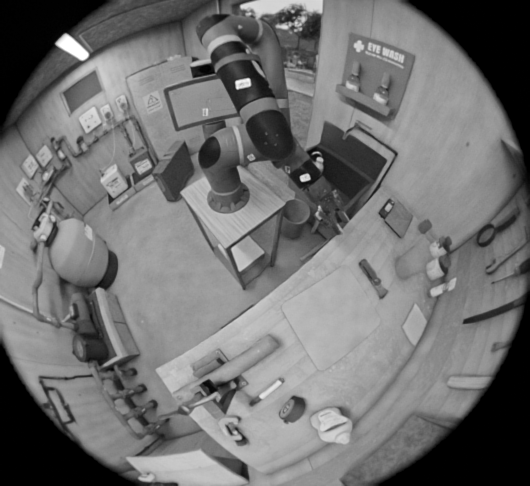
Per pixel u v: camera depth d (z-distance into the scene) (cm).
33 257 58.8
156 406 80.4
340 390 35.7
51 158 94.3
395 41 19.9
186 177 202.1
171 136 193.5
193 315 130.9
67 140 99.9
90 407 32.1
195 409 33.3
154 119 158.5
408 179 65.4
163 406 83.2
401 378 31.0
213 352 43.7
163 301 135.8
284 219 144.3
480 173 23.7
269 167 217.9
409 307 47.0
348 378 37.7
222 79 26.2
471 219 36.7
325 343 44.8
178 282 145.3
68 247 82.5
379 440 11.9
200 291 141.6
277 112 27.6
